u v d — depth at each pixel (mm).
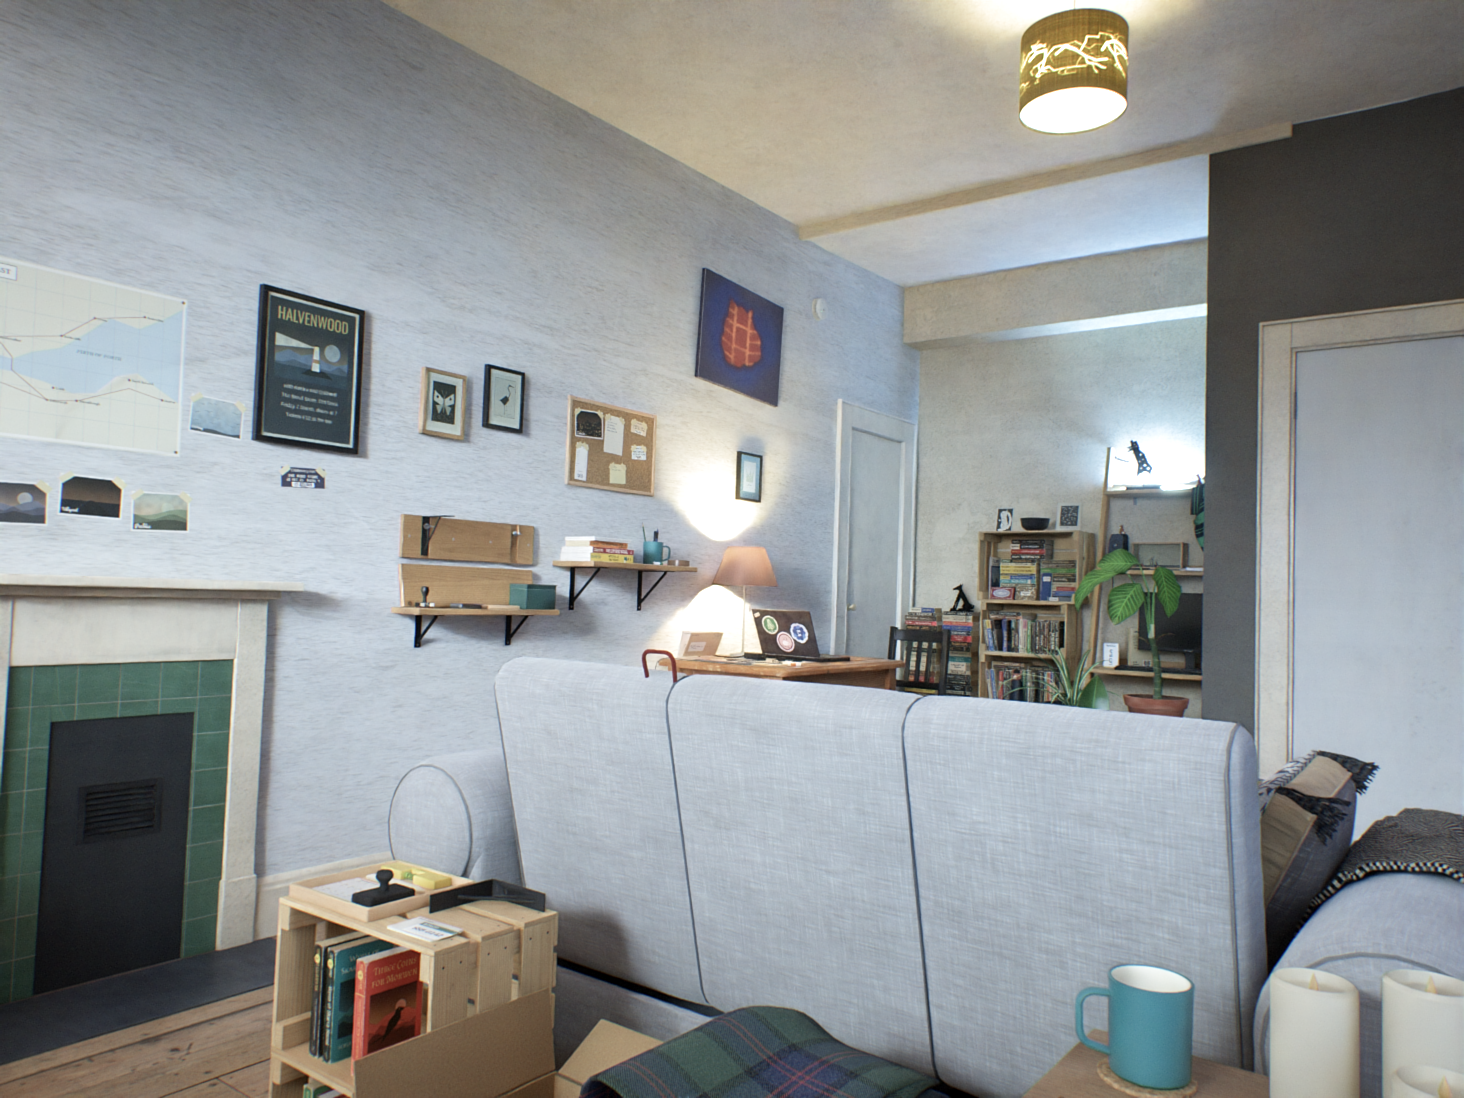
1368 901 1288
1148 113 3931
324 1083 1731
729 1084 1178
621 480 4224
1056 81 2924
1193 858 1260
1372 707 3722
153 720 2787
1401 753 3663
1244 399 4022
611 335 4193
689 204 4586
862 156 4416
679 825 1767
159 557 2806
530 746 1954
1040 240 5253
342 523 3238
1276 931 1444
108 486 2705
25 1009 2479
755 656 4401
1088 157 4345
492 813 2024
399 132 3405
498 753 2170
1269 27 3324
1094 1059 1118
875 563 5908
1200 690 5290
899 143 4276
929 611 6004
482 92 3676
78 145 2653
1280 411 3930
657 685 1765
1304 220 3934
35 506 2574
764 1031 1284
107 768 2698
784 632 4508
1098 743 1313
